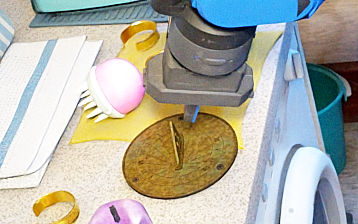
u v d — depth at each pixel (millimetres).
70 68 1311
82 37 1369
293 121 1507
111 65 1180
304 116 1599
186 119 1043
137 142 1160
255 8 812
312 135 1659
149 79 972
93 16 1439
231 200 1044
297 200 1358
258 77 1210
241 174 1074
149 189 1087
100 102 1177
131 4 1424
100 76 1177
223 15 819
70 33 1432
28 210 1128
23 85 1312
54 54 1354
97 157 1172
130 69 1185
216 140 1122
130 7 1434
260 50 1256
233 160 1088
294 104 1523
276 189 1358
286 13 819
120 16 1417
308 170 1414
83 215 1093
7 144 1213
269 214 1306
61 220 1070
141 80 1195
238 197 1045
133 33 1373
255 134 1123
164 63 965
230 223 1017
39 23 1473
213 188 1068
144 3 1421
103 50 1367
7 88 1307
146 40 1323
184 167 1100
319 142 1723
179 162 1106
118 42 1373
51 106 1249
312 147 1521
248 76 993
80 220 1088
